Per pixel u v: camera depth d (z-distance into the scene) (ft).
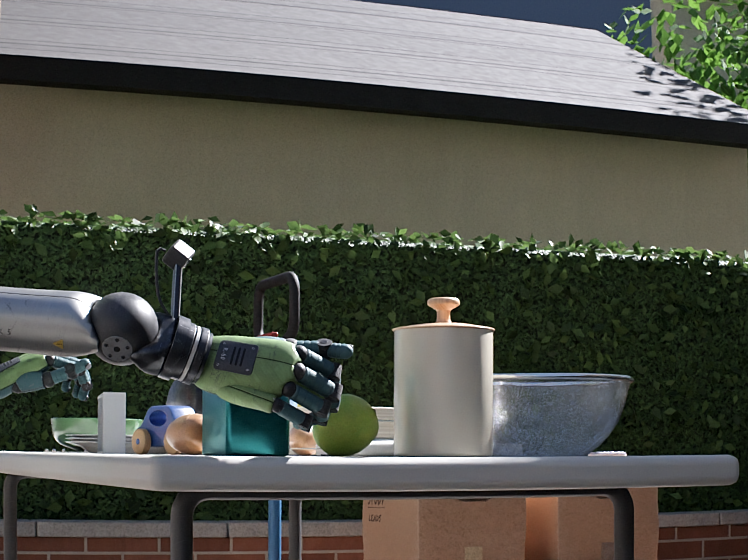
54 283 15.152
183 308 15.603
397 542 12.773
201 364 5.199
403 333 5.757
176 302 5.313
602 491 6.124
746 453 17.927
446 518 12.558
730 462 5.822
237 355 5.230
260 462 5.148
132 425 9.081
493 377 5.993
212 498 5.559
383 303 16.416
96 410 15.188
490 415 5.761
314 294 16.144
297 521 9.759
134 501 15.187
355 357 16.244
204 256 15.748
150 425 6.574
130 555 14.643
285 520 15.548
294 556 9.735
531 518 13.387
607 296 17.367
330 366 5.332
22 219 15.579
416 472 5.342
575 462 5.578
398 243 16.574
